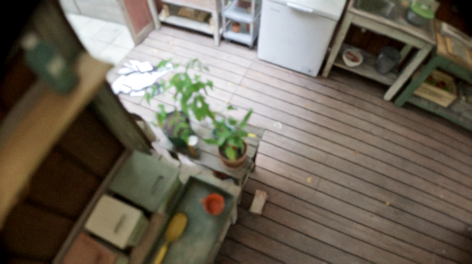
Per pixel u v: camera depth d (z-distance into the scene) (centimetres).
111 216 96.3
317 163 227.5
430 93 234.7
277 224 201.8
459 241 197.8
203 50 288.0
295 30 227.8
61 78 54.5
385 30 198.1
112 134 107.0
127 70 254.0
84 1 290.6
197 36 299.2
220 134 107.4
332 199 212.7
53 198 86.0
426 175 226.0
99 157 104.3
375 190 217.6
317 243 196.1
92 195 108.7
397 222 205.2
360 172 225.0
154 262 104.8
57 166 83.1
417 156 234.9
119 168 114.8
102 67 63.2
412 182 222.2
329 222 203.8
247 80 269.0
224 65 277.9
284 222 202.6
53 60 50.4
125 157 116.2
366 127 247.4
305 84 269.4
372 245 198.1
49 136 53.4
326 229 201.2
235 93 260.3
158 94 255.9
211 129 153.9
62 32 56.7
